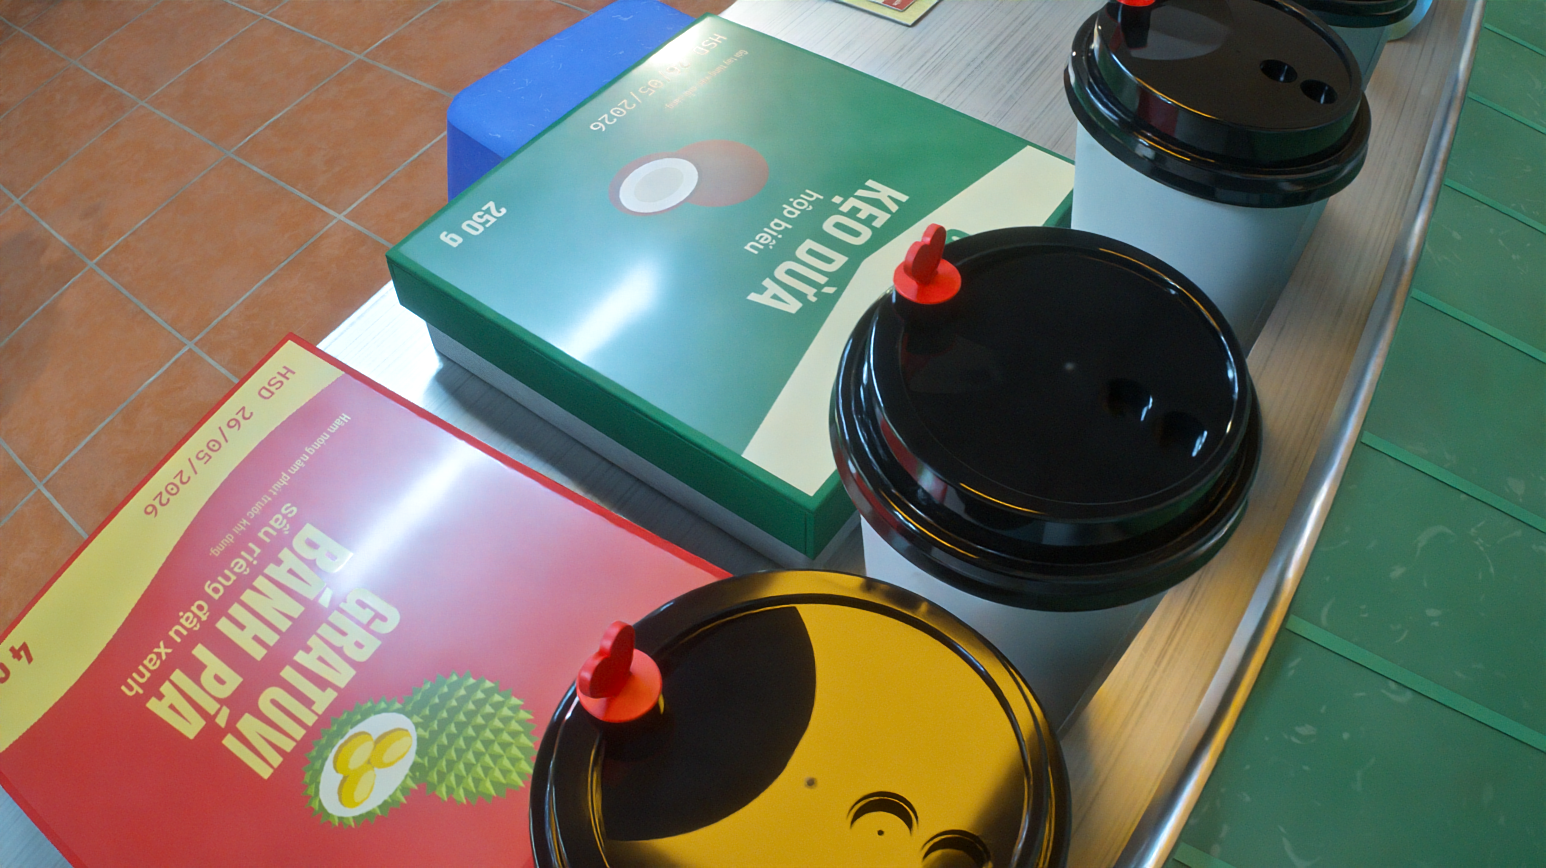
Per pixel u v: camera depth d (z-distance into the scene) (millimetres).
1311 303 452
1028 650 260
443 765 279
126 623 300
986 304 264
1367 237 478
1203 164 309
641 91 458
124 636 297
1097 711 341
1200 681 346
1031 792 186
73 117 1920
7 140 1887
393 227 1696
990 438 237
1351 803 217
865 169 427
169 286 1620
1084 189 360
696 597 211
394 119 1868
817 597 212
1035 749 191
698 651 208
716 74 465
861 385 254
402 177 1770
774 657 206
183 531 322
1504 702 229
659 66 469
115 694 285
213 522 325
